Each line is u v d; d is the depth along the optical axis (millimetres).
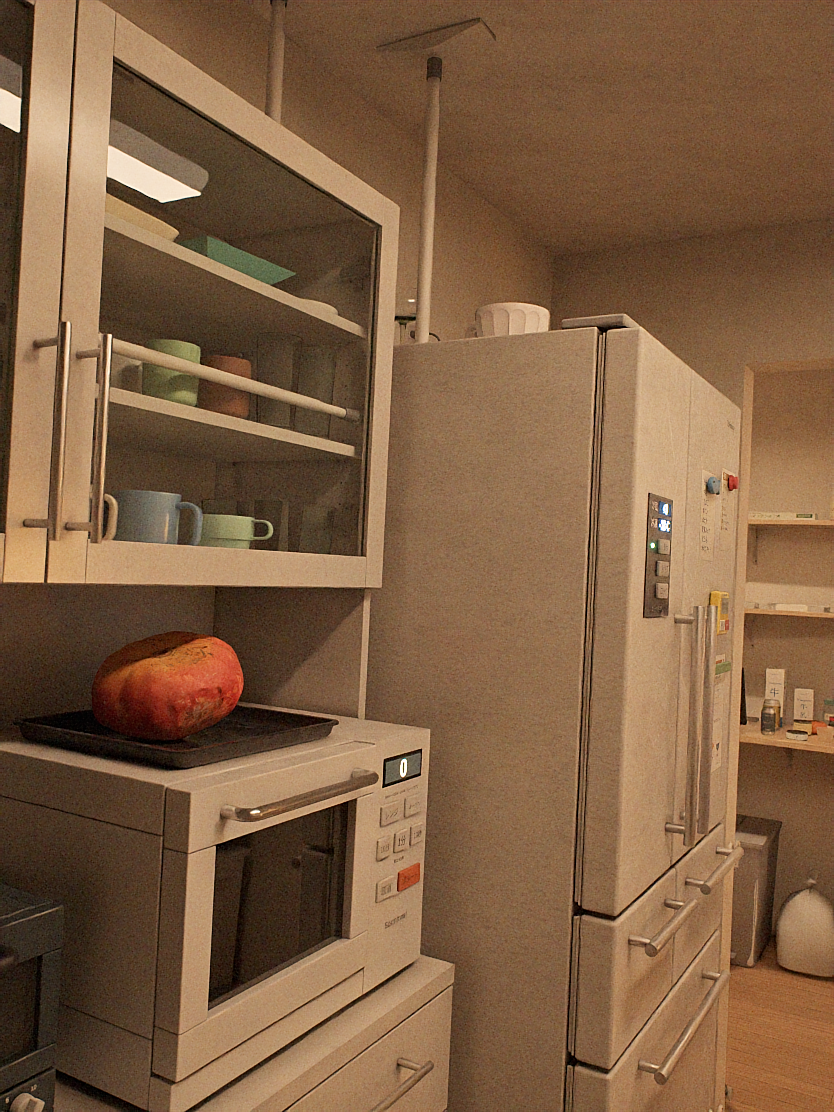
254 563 1162
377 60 1770
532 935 1318
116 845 957
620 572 1276
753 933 3587
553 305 2798
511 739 1346
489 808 1359
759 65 1726
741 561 2555
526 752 1333
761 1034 3069
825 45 1652
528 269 2650
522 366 1361
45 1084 883
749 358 2510
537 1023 1309
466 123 2002
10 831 1040
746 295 2520
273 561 1193
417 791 1300
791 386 4007
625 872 1284
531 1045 1312
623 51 1701
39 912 874
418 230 2124
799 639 3951
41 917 873
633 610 1278
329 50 1743
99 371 902
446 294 2246
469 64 1769
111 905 957
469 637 1386
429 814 1407
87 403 935
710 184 2249
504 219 2506
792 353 2456
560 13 1595
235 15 1586
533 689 1332
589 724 1291
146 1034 926
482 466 1387
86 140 924
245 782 979
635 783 1311
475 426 1395
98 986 962
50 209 891
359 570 1363
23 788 1032
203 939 931
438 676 1409
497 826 1351
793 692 3954
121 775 958
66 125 904
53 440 859
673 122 1955
